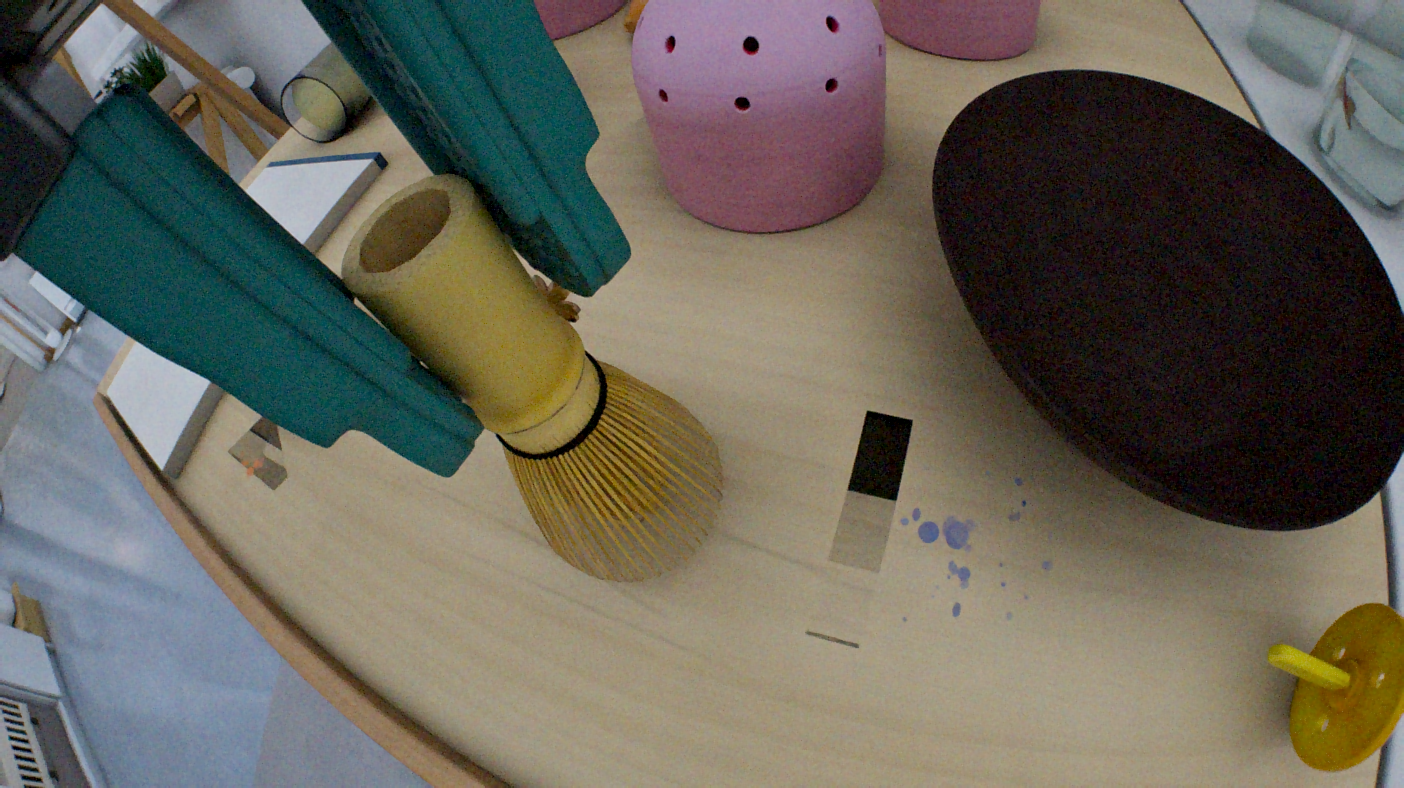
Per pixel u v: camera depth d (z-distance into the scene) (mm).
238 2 753
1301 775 70
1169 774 88
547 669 142
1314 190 120
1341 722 59
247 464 208
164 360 259
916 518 146
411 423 69
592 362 124
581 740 130
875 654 129
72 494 1369
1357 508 69
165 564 1086
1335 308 113
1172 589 115
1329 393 106
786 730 123
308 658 142
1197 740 90
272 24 796
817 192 198
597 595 153
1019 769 103
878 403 168
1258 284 144
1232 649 100
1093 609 120
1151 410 143
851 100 171
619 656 142
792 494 158
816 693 127
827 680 128
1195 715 94
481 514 174
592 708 134
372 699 136
